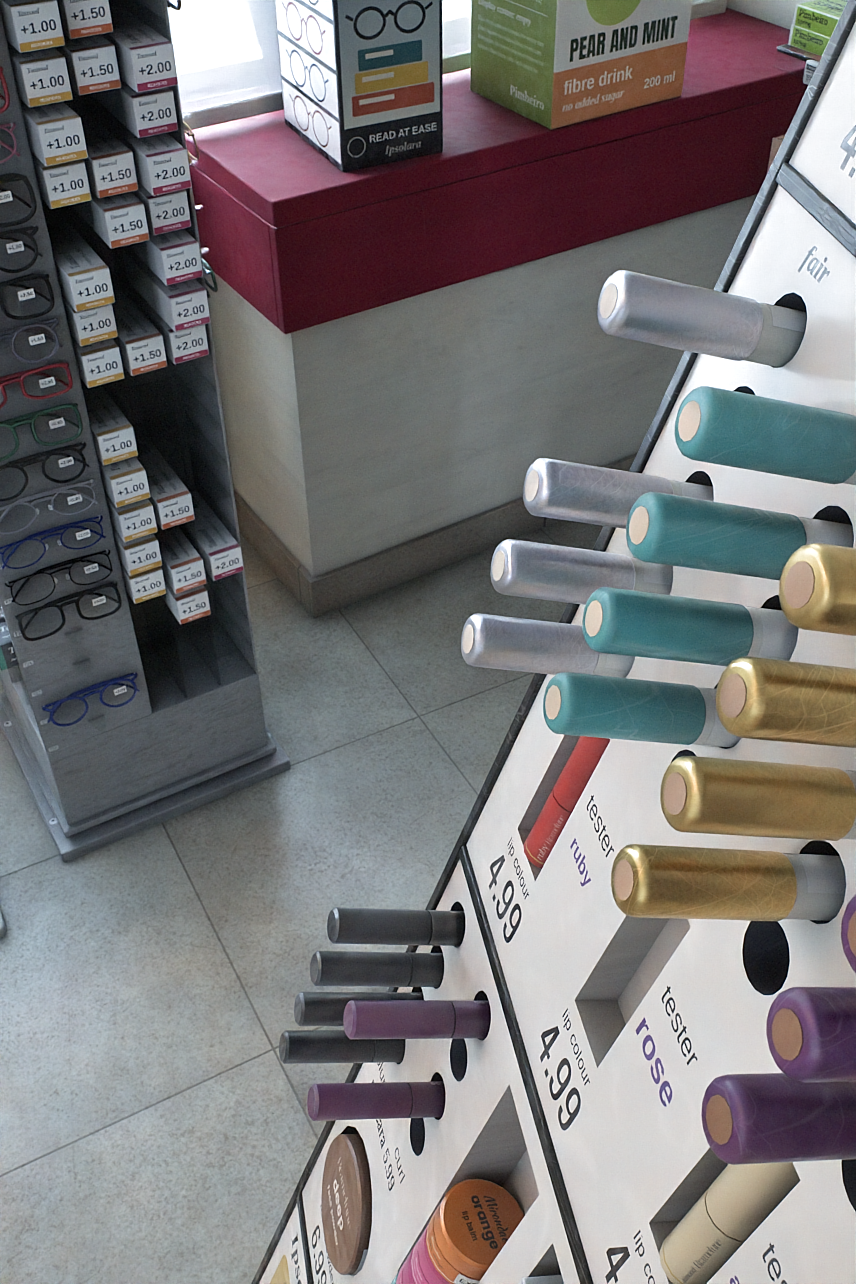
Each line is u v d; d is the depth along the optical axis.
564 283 2.194
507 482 2.398
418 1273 0.530
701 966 0.380
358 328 2.014
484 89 2.086
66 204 1.354
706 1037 0.374
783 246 0.378
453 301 2.086
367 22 1.747
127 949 1.783
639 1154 0.401
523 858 0.502
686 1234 0.371
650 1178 0.394
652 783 0.417
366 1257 0.622
